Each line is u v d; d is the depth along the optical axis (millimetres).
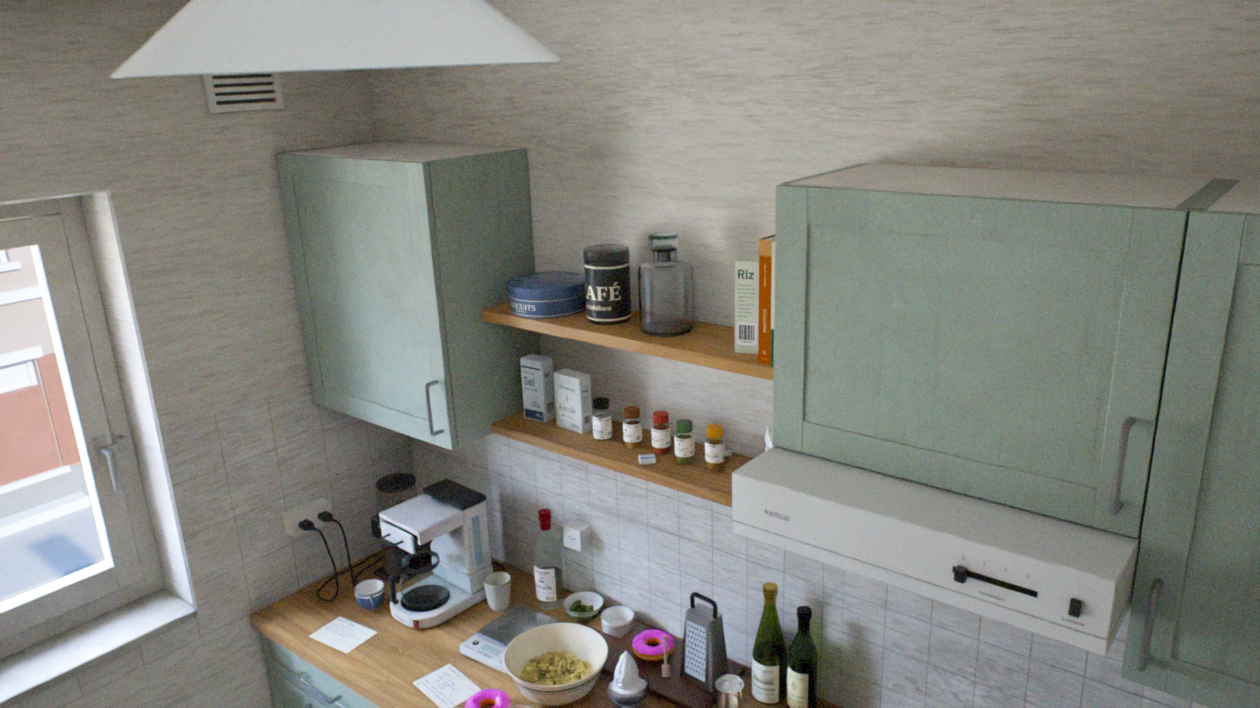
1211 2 1366
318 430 2687
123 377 2362
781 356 1604
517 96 2280
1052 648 1780
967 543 1333
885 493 1478
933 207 1369
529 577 2725
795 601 2144
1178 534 1276
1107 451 1306
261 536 2598
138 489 2464
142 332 2248
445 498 2532
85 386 2306
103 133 2106
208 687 2547
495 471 2717
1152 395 1250
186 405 2365
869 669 2063
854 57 1724
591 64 2111
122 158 2147
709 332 2019
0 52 1926
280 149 2450
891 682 2036
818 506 1478
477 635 2409
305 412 2643
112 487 2398
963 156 1648
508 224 2297
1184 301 1197
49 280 2203
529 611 2492
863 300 1484
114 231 2166
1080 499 1348
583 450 2178
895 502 1447
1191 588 1288
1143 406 1261
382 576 2733
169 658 2443
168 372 2314
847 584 2040
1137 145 1474
